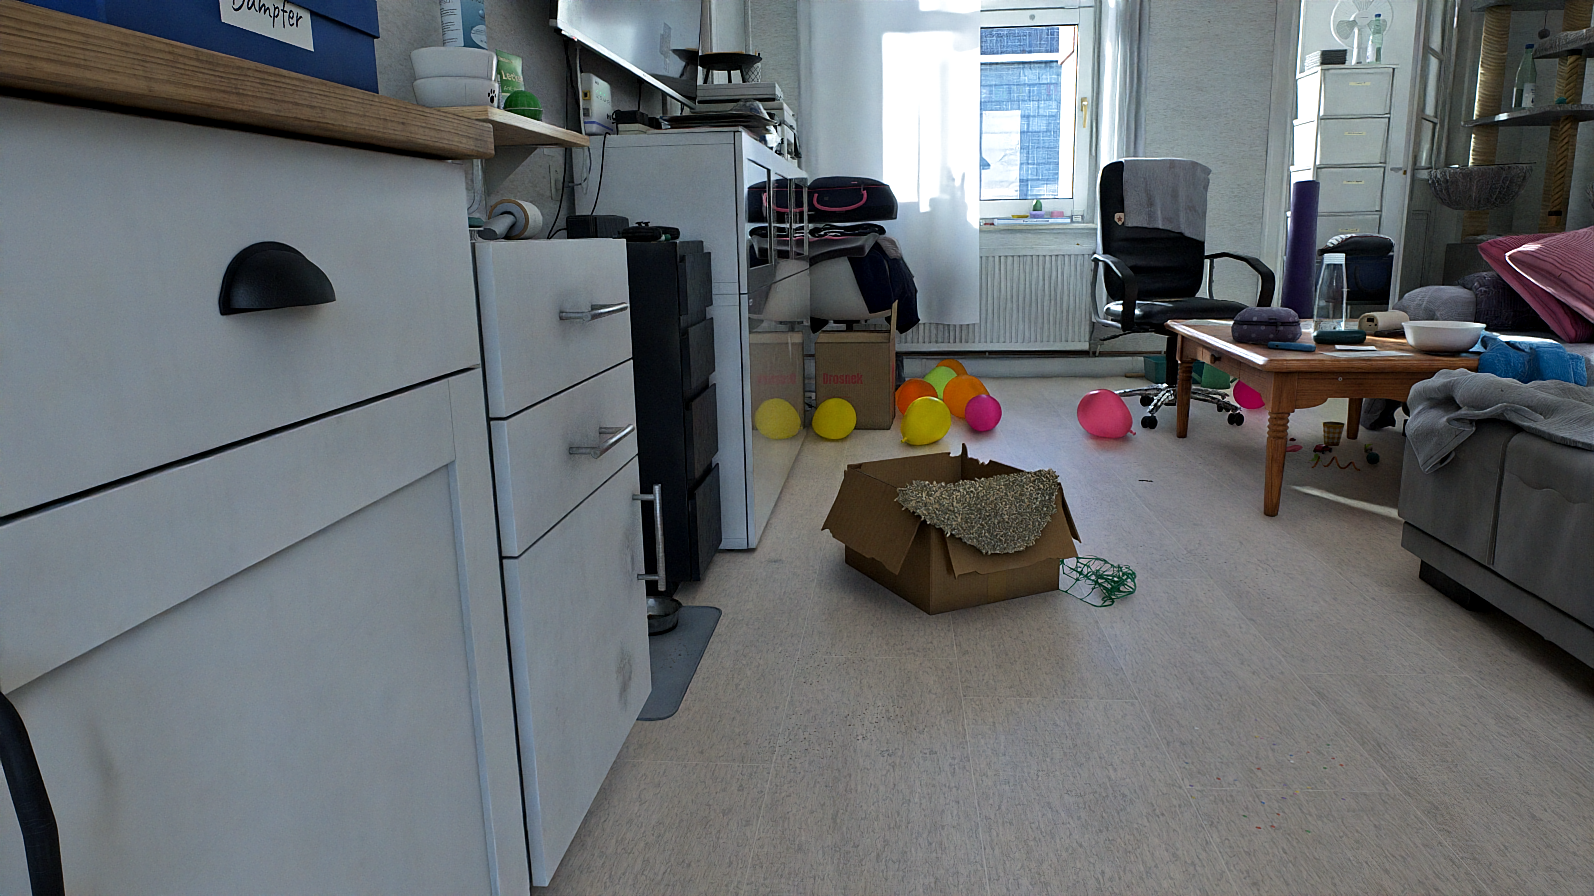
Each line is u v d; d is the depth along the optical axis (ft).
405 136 2.351
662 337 7.091
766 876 4.223
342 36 2.301
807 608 7.253
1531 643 6.334
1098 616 6.976
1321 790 4.753
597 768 4.454
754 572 8.053
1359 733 5.276
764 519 9.094
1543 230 14.755
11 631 1.384
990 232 17.934
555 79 7.793
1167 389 13.981
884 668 6.225
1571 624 5.627
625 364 4.922
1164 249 14.332
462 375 2.861
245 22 1.925
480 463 2.986
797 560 8.325
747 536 8.540
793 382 11.641
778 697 5.867
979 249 17.631
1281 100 17.004
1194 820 4.544
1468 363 8.553
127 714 1.632
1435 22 15.547
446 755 2.813
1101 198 14.331
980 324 17.926
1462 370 7.136
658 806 4.764
